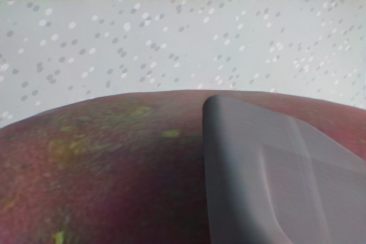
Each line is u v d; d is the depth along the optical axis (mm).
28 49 210
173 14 230
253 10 247
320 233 84
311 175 93
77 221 106
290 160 94
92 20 216
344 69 293
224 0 238
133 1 219
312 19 265
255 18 250
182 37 238
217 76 257
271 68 269
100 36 220
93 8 213
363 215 90
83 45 219
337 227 86
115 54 228
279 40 263
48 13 206
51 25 209
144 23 226
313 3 261
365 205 92
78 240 104
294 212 86
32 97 220
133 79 237
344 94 302
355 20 278
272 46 263
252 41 256
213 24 242
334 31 276
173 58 241
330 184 93
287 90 282
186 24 235
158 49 235
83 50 220
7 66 209
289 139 99
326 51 280
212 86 259
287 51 268
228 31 247
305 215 86
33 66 214
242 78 264
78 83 227
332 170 96
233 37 250
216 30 244
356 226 88
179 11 231
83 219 106
